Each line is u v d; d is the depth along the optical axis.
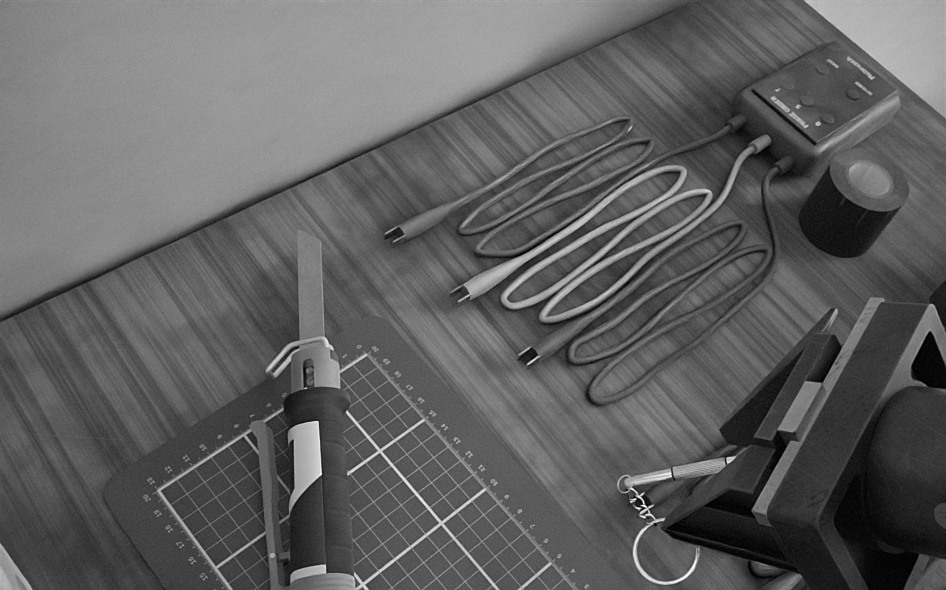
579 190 0.644
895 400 0.339
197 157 0.563
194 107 0.533
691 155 0.680
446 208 0.614
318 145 0.626
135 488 0.500
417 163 0.643
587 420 0.558
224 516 0.498
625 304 0.604
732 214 0.655
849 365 0.355
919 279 0.647
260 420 0.518
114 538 0.487
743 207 0.660
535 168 0.654
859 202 0.610
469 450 0.535
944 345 0.366
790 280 0.632
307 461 0.492
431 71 0.643
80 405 0.522
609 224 0.631
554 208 0.638
